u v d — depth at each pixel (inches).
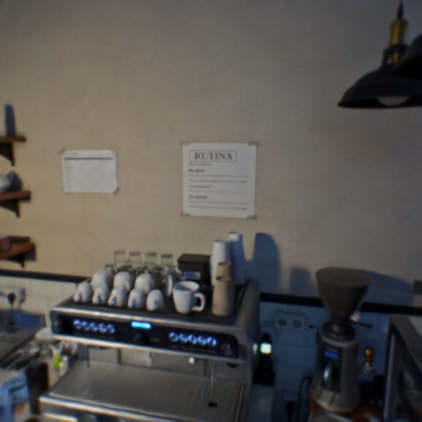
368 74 45.23
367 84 43.50
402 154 55.52
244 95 59.38
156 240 67.52
